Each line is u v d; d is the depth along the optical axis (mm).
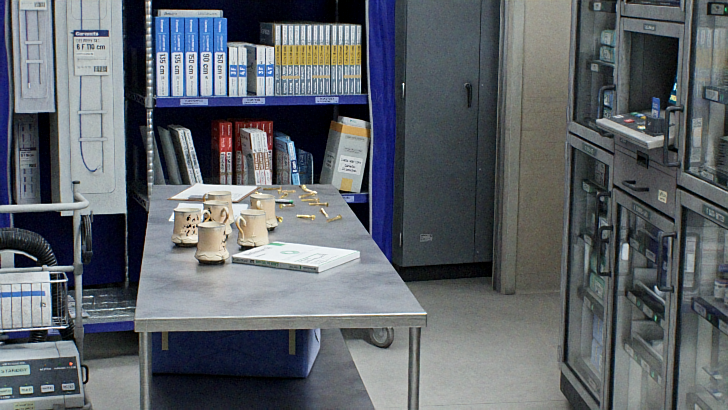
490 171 7186
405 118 6982
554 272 7007
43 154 5946
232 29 6133
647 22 3989
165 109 6090
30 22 5294
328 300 3009
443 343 5983
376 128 5719
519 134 6811
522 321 6389
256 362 3941
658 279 3723
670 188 3761
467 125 7102
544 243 6966
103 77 5415
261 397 3770
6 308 4149
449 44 6998
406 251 7099
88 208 5480
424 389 5310
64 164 5427
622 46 4261
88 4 5354
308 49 5645
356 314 2889
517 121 6796
